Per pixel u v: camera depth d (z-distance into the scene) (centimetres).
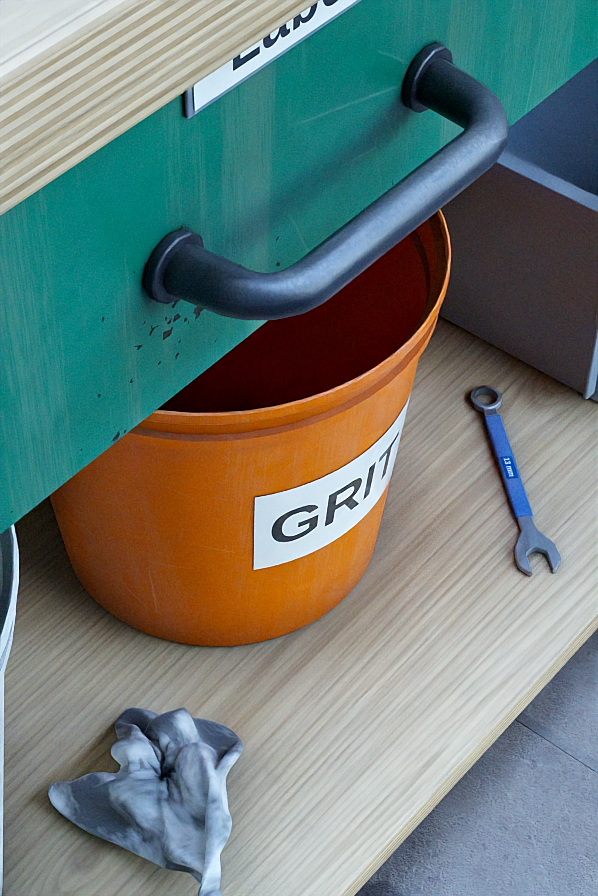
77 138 35.3
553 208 115.8
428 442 122.0
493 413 123.3
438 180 49.8
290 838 101.2
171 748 101.4
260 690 108.1
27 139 34.1
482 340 128.8
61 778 103.8
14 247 42.6
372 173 54.4
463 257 124.4
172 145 45.6
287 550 103.0
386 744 105.5
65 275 44.7
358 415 96.7
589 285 117.8
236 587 104.8
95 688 108.1
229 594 105.3
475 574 114.2
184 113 45.4
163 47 36.0
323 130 51.0
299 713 107.0
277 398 121.7
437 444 121.9
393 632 111.1
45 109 34.1
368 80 51.6
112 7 34.5
